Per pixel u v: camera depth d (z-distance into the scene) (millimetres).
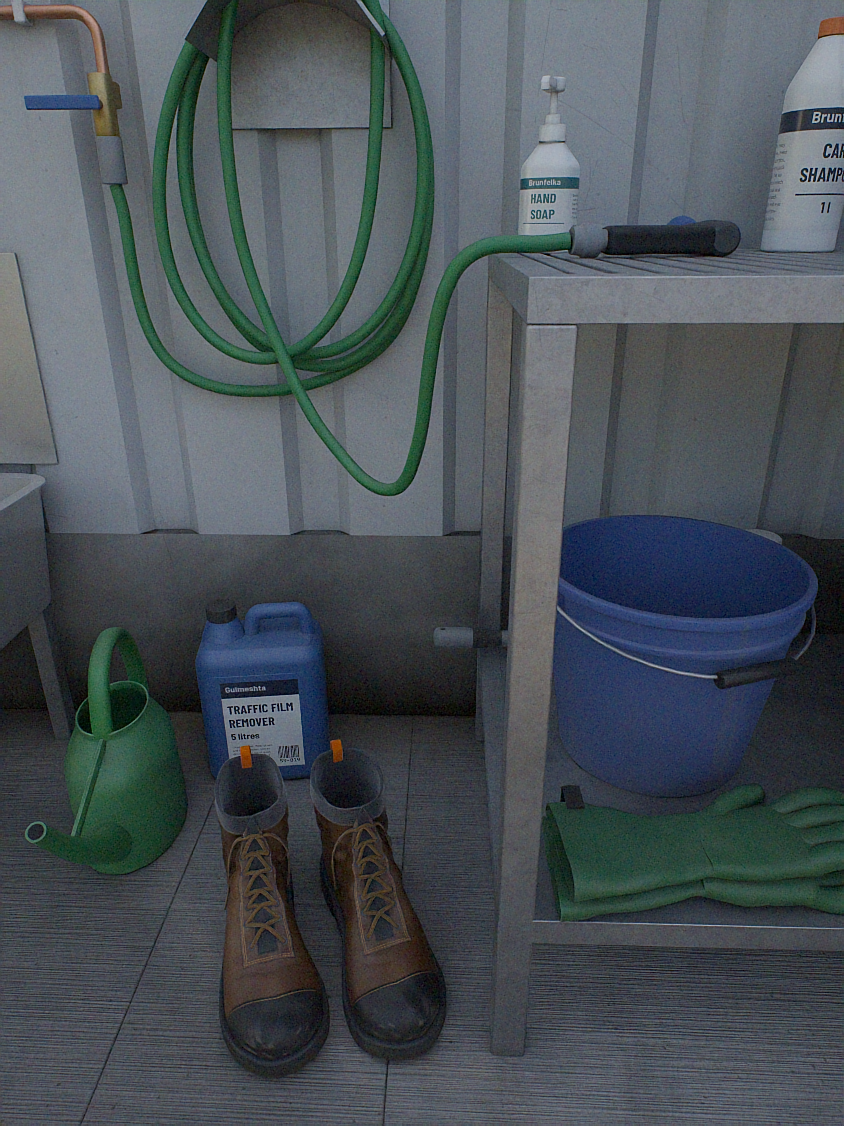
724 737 847
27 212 1067
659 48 982
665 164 1034
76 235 1077
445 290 814
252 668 1128
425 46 971
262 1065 776
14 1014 861
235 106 1000
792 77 971
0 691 1397
